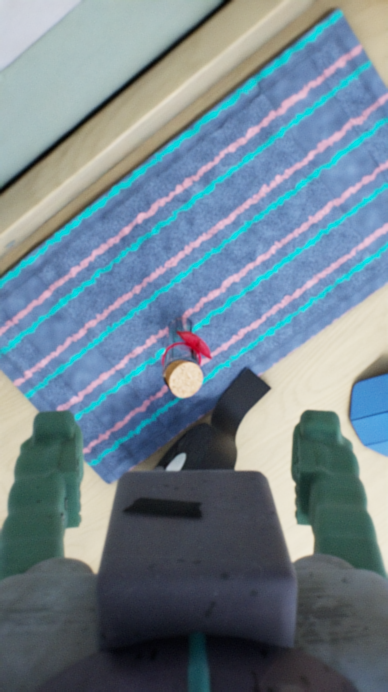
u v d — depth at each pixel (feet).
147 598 0.280
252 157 1.267
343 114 1.249
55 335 1.361
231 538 0.311
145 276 1.330
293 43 1.220
